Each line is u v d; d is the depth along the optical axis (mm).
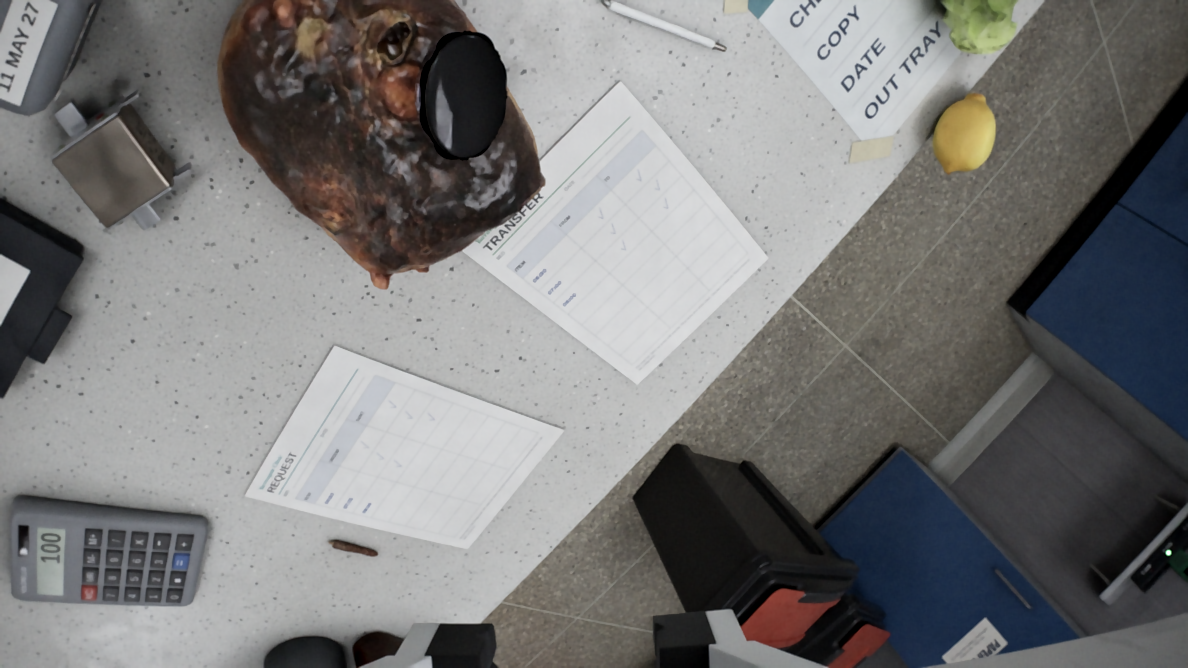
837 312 1860
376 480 567
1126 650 77
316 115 311
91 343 415
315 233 439
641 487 1929
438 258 392
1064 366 2191
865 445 2291
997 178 1831
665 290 574
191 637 588
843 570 1712
